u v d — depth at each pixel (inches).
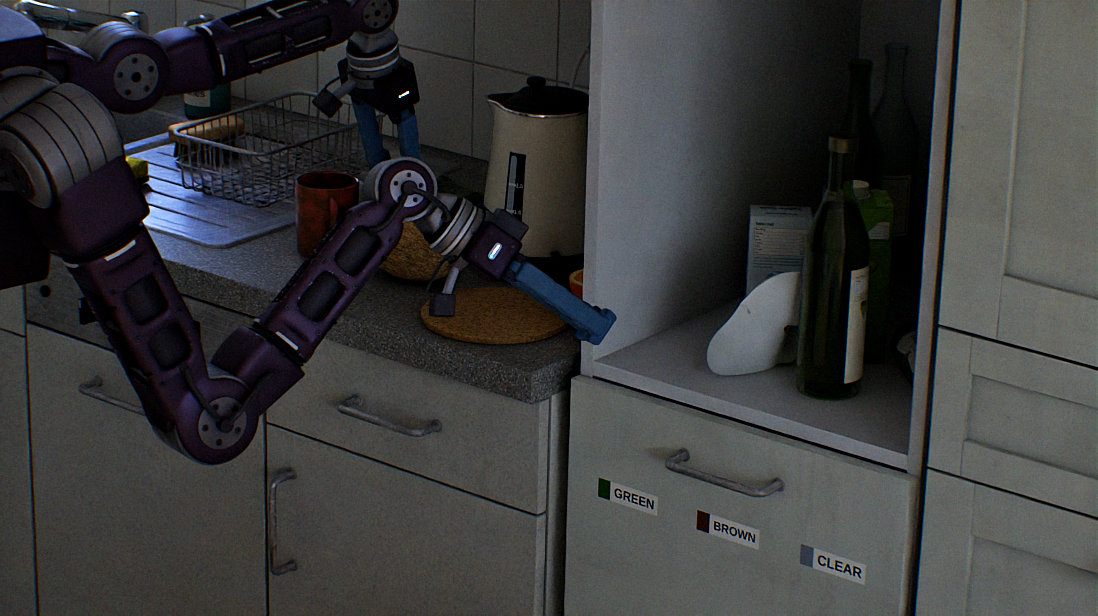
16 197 109.51
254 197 147.56
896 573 118.59
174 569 147.20
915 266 140.79
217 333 140.41
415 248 136.02
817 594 121.56
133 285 107.90
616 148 125.01
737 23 130.42
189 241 142.96
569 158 137.01
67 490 151.24
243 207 149.03
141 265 107.88
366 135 135.86
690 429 123.73
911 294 136.99
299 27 128.62
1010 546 114.58
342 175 141.97
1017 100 109.27
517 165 137.09
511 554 131.42
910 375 123.38
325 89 131.42
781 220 130.87
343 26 129.41
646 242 128.60
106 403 147.28
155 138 159.98
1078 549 112.50
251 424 112.06
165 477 145.76
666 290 130.82
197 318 141.07
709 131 130.62
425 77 158.92
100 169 105.69
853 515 119.26
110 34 124.48
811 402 123.14
